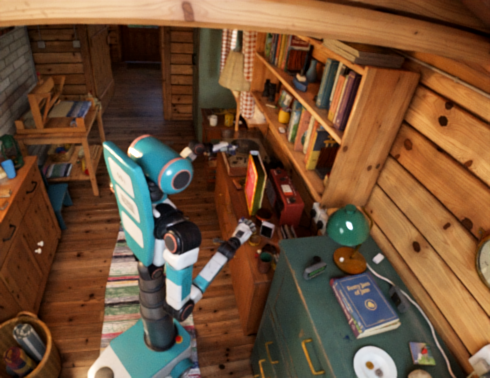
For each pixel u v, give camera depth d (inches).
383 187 45.18
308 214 71.25
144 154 38.40
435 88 34.60
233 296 84.65
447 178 33.78
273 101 80.13
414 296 39.43
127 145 142.59
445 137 33.74
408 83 36.80
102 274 84.74
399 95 37.63
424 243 37.65
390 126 40.47
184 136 156.21
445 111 33.45
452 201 33.22
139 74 227.64
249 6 10.25
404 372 30.25
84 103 103.61
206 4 9.90
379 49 39.96
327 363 30.83
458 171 32.24
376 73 34.92
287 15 10.73
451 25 13.15
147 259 42.82
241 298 69.57
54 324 70.53
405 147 40.26
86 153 99.85
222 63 116.08
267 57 74.03
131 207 38.83
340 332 33.64
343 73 42.93
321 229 62.58
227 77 86.31
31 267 69.35
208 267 50.15
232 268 78.95
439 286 35.24
